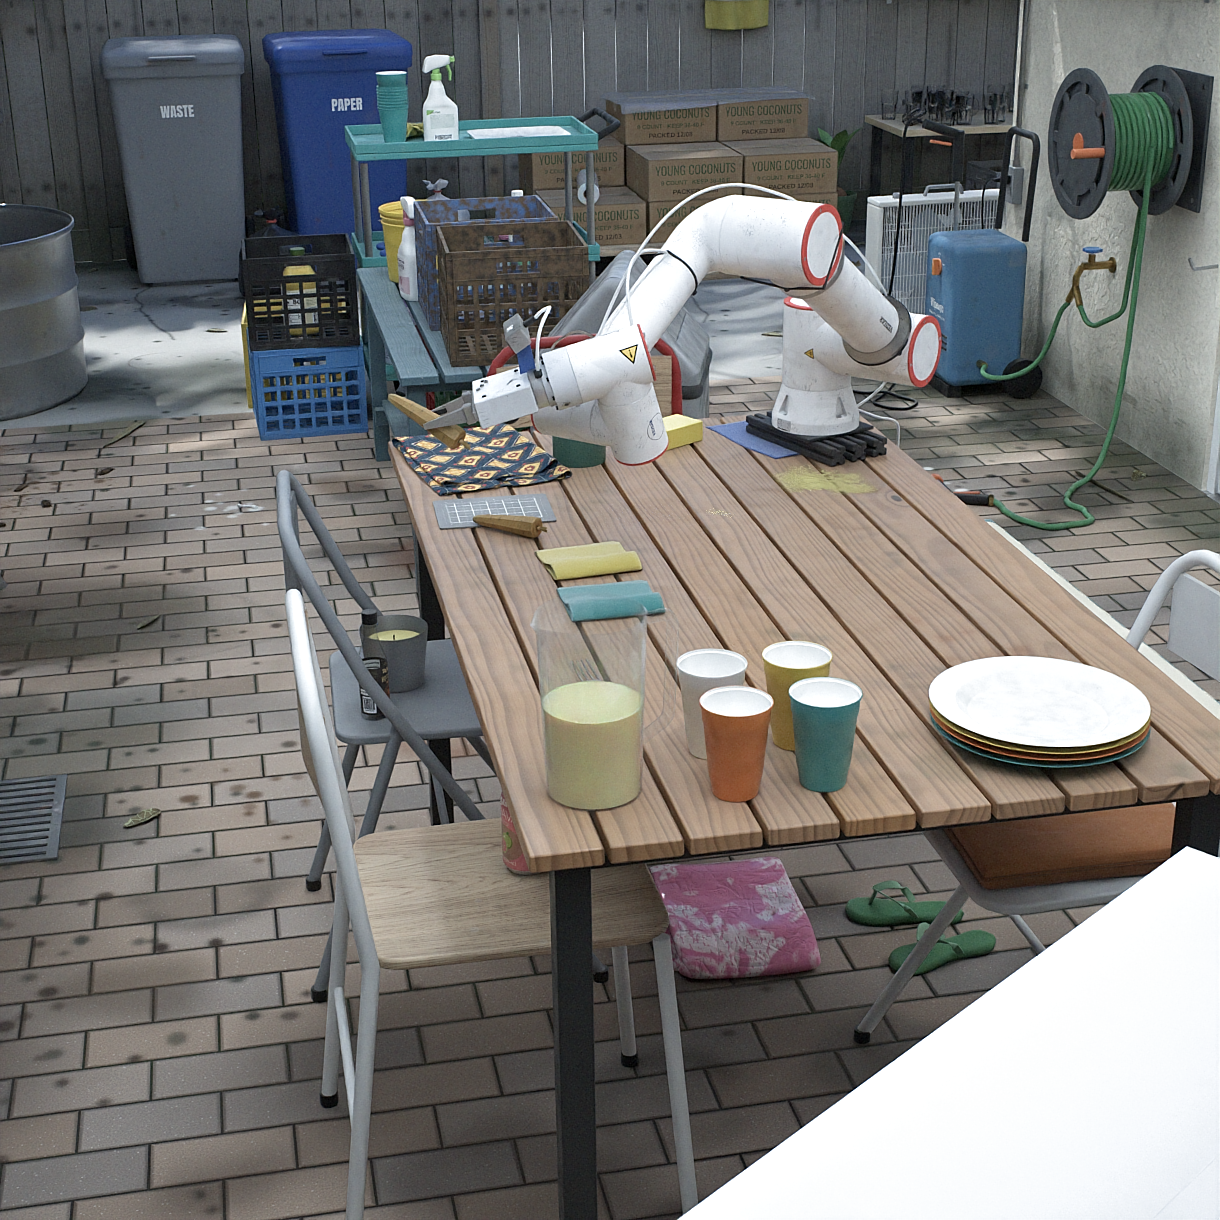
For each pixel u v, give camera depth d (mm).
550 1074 2855
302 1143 2712
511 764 2168
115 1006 3038
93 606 4628
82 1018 3008
